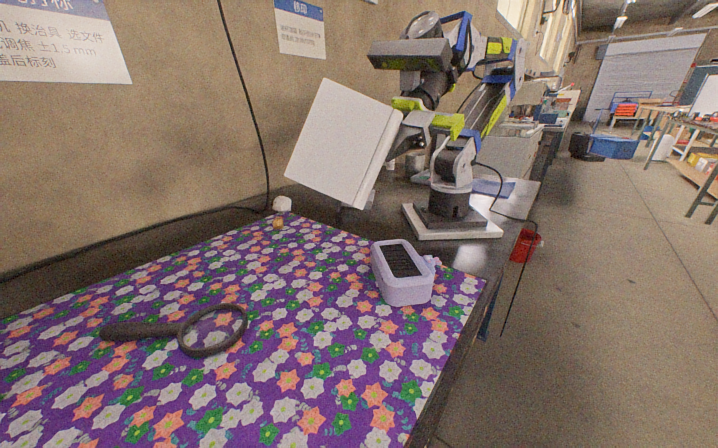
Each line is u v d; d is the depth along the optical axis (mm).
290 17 814
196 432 244
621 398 1022
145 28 564
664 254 1937
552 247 2058
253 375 294
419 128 385
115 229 613
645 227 2339
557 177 3849
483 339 1280
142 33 562
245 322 350
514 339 1281
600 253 1966
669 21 10023
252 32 740
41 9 452
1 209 476
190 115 673
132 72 566
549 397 1030
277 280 450
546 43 5979
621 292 1572
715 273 1721
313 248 547
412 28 392
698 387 1054
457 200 581
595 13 9398
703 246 2028
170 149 658
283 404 265
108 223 600
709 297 1519
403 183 967
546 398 1027
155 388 283
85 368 306
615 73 11326
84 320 375
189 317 376
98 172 565
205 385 285
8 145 464
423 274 386
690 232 2238
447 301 396
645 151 5500
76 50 495
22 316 384
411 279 373
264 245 562
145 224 658
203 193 749
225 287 436
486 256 509
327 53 968
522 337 1291
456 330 346
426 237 566
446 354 313
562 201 2960
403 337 337
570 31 8593
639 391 1044
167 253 543
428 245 552
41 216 517
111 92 549
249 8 717
